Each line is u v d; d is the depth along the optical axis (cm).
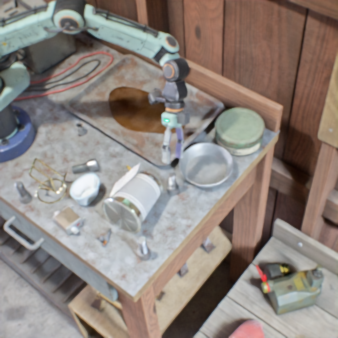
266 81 152.3
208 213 133.6
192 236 132.2
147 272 122.9
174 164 141.7
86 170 141.9
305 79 142.6
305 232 171.8
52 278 215.8
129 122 150.9
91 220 132.3
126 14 174.0
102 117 152.7
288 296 160.0
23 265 216.3
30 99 159.1
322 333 161.4
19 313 214.9
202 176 138.4
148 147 145.2
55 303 212.2
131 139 147.2
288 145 164.4
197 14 152.6
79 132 147.8
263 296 169.5
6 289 221.5
